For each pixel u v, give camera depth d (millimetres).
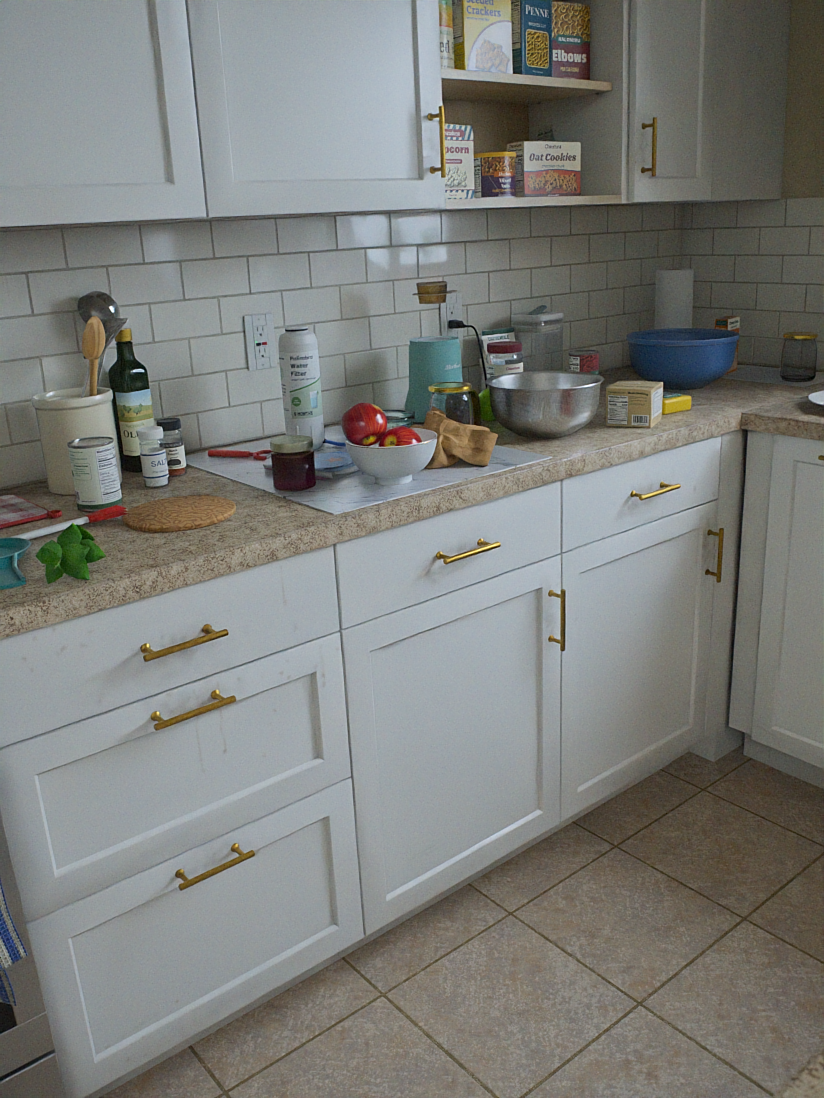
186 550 1379
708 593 2226
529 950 1855
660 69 2199
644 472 1972
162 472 1726
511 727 1892
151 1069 1621
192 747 1433
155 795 1410
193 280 1924
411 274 2264
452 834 1851
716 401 2267
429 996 1754
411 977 1803
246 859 1487
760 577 2232
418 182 1831
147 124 1491
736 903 1950
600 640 2014
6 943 1186
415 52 1768
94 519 1509
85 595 1258
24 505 1627
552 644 1904
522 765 1940
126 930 1428
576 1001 1725
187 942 1505
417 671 1696
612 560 1968
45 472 1820
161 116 1502
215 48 1524
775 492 2129
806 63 2461
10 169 1380
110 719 1329
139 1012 1475
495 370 2271
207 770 1459
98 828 1362
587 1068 1584
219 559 1375
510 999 1738
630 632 2076
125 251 1824
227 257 1961
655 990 1741
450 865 1855
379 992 1771
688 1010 1690
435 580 1664
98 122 1443
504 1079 1572
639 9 2104
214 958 1546
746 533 2234
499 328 2478
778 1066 1564
